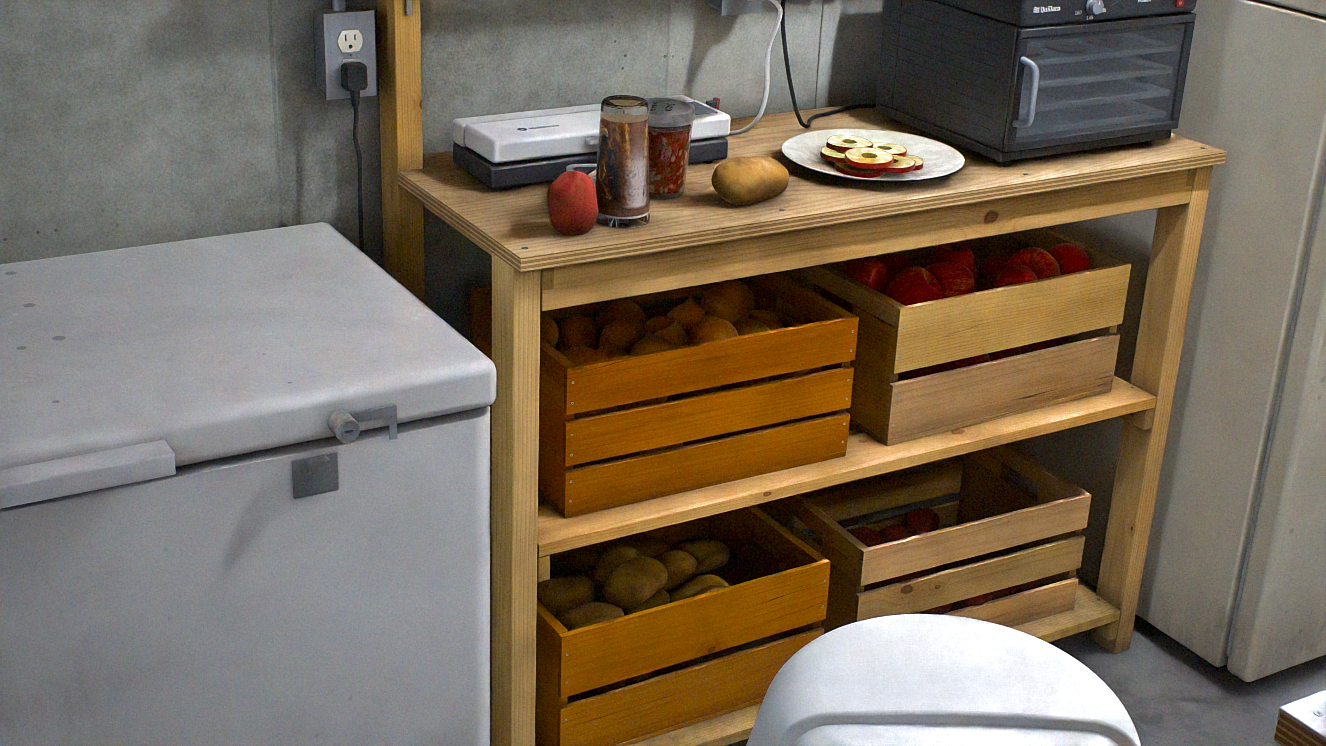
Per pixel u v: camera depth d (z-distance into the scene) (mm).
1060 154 2560
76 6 2125
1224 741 2742
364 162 2396
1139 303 2886
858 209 2284
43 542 1695
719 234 2182
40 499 1637
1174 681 2897
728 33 2623
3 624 1706
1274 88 2569
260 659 1872
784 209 2261
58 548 1706
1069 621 2889
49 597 1720
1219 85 2659
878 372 2545
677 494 2390
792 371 2413
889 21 2628
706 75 2631
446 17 2379
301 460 1805
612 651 2433
